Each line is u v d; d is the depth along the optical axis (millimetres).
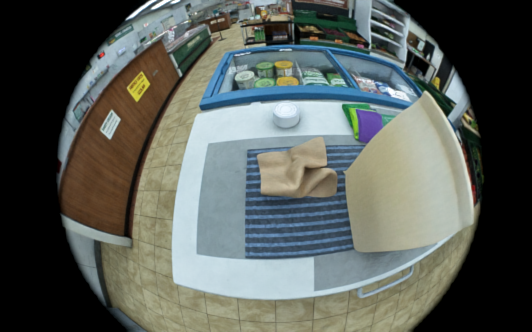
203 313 887
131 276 995
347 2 1147
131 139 1401
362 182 295
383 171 222
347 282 290
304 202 386
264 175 384
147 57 1279
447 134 96
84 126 579
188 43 2239
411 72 2054
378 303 768
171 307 884
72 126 1092
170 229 1250
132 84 1196
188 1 3096
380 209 221
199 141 505
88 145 688
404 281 795
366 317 723
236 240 365
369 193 262
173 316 830
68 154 375
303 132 479
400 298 711
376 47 1735
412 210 151
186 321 820
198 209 406
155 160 1614
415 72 1964
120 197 1195
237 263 340
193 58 2638
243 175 437
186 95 2114
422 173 144
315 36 1633
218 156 471
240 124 516
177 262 343
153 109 1777
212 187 430
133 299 838
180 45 1923
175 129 1787
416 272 791
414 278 767
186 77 2453
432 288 572
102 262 1005
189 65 2635
